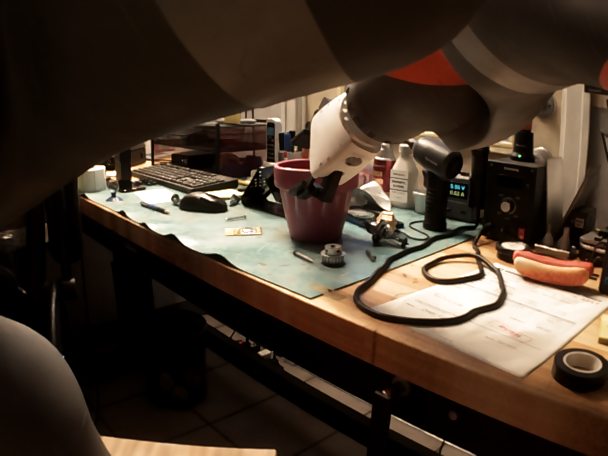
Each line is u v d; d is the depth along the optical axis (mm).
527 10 212
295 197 814
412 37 127
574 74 220
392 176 1097
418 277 693
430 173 901
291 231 857
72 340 1025
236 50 122
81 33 119
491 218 867
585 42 182
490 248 825
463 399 459
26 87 195
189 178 1345
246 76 133
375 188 1141
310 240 840
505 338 506
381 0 112
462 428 491
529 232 817
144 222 933
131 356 1849
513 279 679
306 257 751
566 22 188
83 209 1218
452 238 874
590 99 953
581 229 801
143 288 1827
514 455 443
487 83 319
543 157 1102
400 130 526
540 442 419
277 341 710
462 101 441
